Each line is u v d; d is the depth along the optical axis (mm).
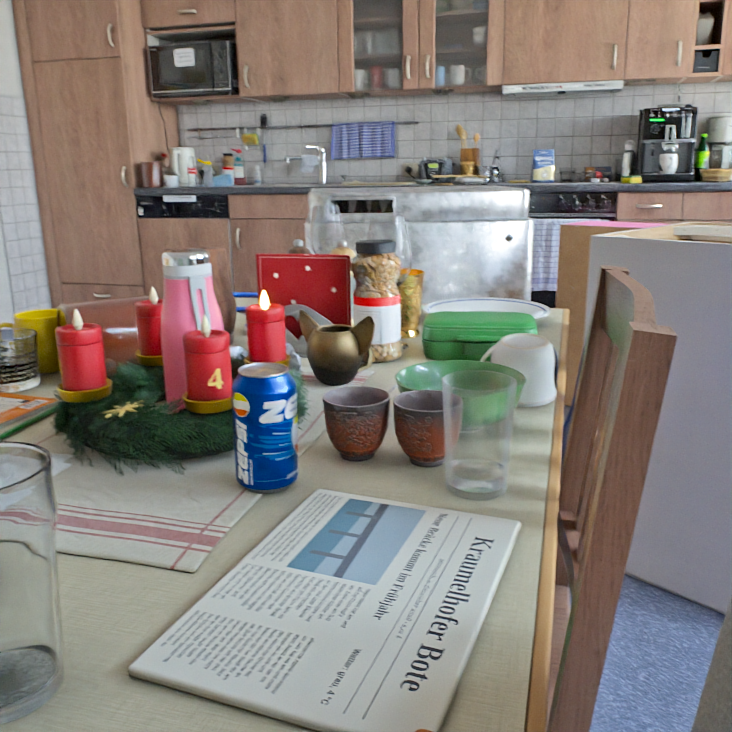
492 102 4165
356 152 4403
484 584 547
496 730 416
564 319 1507
